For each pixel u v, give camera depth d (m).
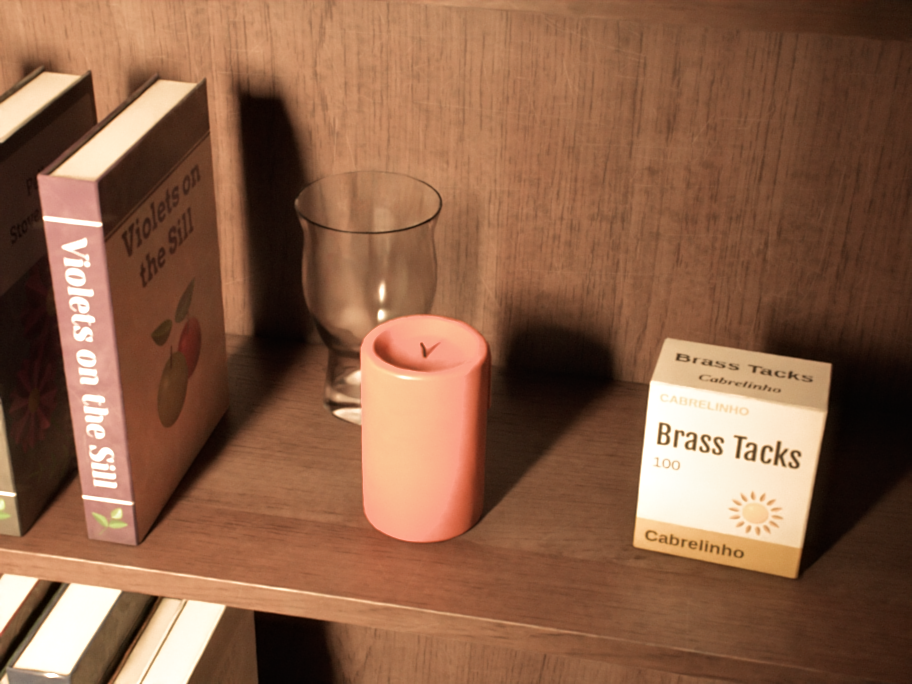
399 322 0.797
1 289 0.742
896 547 0.812
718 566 0.793
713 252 0.900
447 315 0.961
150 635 0.948
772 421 0.740
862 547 0.811
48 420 0.814
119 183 0.711
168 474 0.828
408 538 0.803
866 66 0.824
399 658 1.127
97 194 0.688
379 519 0.807
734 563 0.790
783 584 0.781
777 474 0.755
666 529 0.792
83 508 0.826
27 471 0.797
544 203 0.906
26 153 0.751
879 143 0.845
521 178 0.900
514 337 0.960
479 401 0.774
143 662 0.926
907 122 0.836
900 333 0.903
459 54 0.867
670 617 0.755
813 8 0.561
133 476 0.776
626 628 0.747
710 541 0.788
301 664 1.151
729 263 0.902
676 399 0.749
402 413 0.761
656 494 0.783
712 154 0.868
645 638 0.741
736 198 0.879
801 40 0.824
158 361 0.790
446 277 0.947
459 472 0.786
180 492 0.841
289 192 0.938
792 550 0.775
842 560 0.800
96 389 0.747
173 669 0.893
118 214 0.714
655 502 0.785
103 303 0.718
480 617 0.752
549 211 0.908
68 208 0.694
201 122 0.810
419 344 0.791
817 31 0.565
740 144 0.861
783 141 0.855
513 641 0.755
